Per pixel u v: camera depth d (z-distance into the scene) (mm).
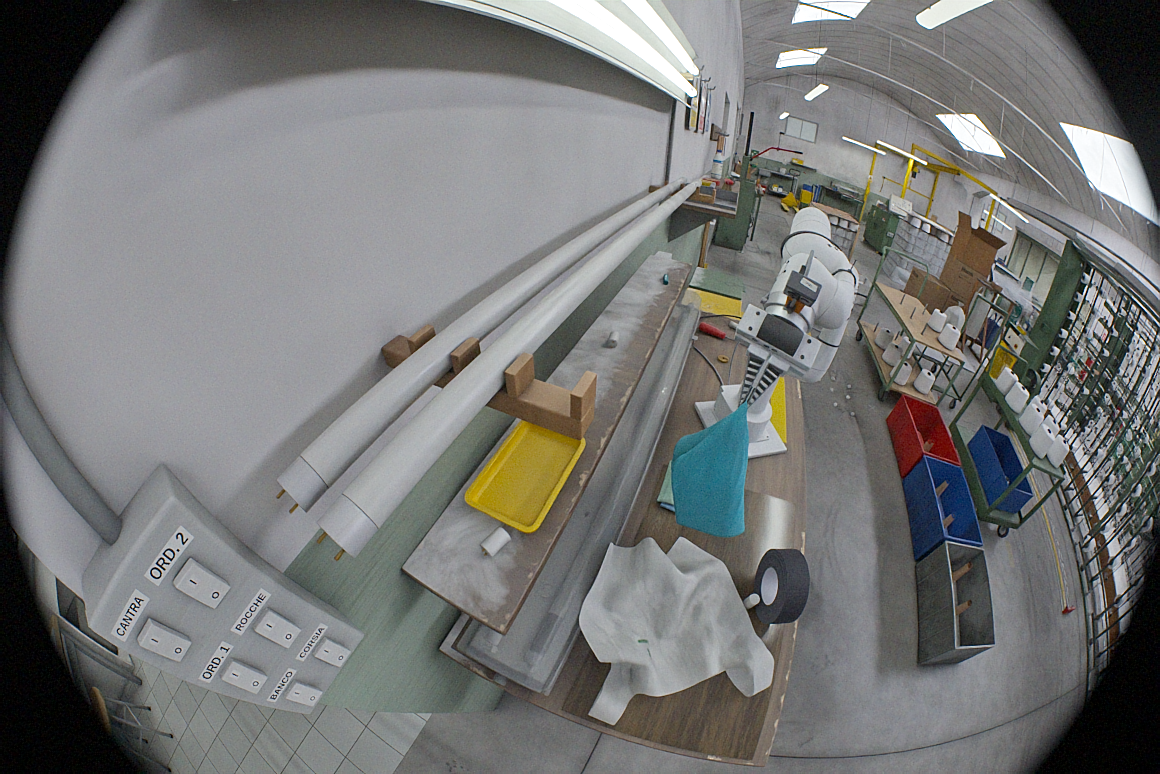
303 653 171
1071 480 1023
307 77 121
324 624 197
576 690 430
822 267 416
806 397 2349
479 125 285
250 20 60
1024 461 1626
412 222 261
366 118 178
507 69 280
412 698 411
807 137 8933
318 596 235
